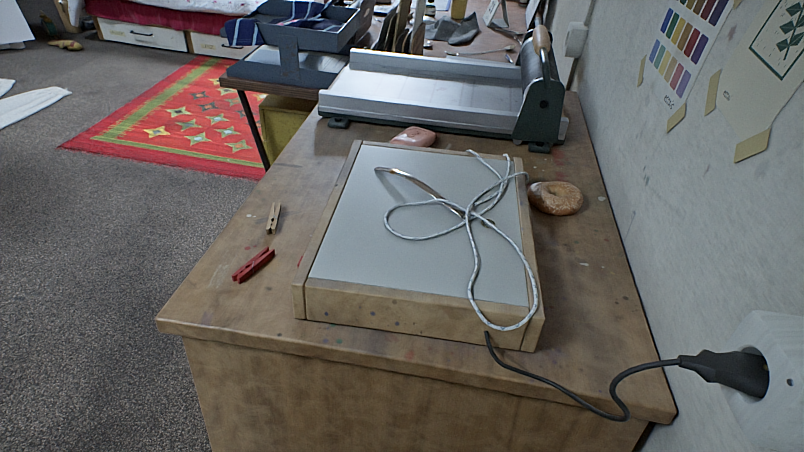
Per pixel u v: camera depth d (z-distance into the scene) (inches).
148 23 145.25
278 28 55.04
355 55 50.05
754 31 21.48
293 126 66.94
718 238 20.93
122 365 62.57
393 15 65.20
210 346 25.59
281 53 56.44
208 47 146.53
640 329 25.31
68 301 70.49
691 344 21.74
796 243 16.84
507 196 29.91
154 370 62.15
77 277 74.21
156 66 140.01
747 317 15.74
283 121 66.78
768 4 21.14
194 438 55.50
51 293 71.55
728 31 23.49
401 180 30.79
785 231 17.36
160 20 143.71
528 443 25.69
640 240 28.71
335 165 36.70
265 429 29.29
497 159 33.54
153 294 72.17
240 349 25.34
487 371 22.73
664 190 26.64
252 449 30.82
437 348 23.60
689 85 25.84
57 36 150.84
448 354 23.36
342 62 62.72
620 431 23.86
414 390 24.87
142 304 70.58
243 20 55.17
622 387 22.50
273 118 66.79
